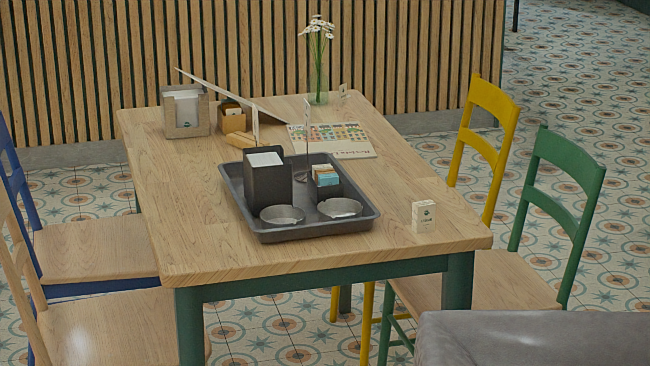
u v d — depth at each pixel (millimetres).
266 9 4771
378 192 2688
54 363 2516
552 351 2124
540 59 6343
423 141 5122
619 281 3850
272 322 3593
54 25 4596
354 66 4981
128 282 2972
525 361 2118
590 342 2135
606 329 2155
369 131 3084
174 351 2563
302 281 2448
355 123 3127
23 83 4628
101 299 2792
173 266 2328
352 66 5005
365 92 5041
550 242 4135
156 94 4822
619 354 2125
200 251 2393
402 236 2460
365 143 2981
